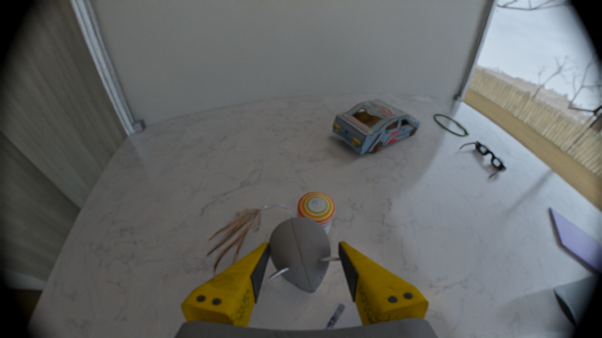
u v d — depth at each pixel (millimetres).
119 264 200
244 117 557
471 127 611
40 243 469
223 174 370
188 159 406
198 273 219
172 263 223
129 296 168
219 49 480
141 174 363
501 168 379
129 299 165
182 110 577
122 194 312
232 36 464
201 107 597
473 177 371
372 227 284
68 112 454
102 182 335
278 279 224
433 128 555
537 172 394
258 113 575
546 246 190
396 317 57
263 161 401
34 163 469
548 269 155
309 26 504
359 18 509
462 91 849
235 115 569
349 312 189
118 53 345
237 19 430
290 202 322
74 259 178
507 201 302
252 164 394
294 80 635
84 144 590
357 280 92
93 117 539
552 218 236
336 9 474
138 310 158
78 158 614
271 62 565
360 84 714
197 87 542
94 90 471
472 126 621
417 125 478
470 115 731
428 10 497
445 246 245
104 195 304
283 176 369
